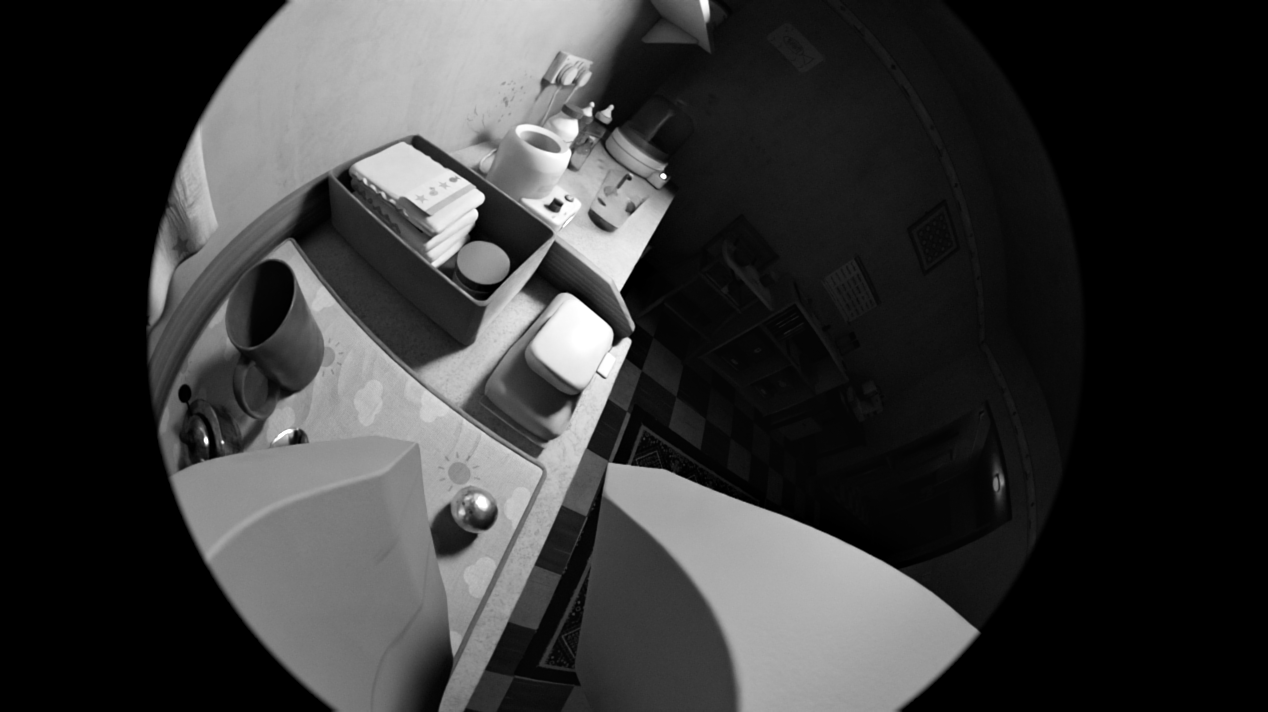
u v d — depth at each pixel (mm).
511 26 262
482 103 408
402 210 237
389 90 201
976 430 1618
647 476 55
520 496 246
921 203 979
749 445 2026
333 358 186
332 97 125
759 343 1931
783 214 1525
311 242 218
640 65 801
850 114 905
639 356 1765
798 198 1415
